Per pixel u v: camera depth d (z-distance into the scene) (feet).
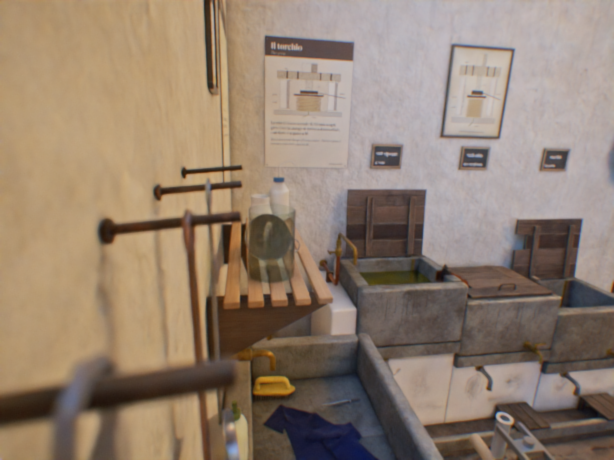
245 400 3.805
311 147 7.119
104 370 0.265
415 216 7.557
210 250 1.123
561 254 8.408
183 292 1.537
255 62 6.563
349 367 5.126
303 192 7.359
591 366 7.382
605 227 8.851
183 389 0.241
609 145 8.249
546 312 6.803
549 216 8.495
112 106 0.733
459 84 7.261
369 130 7.241
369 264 7.580
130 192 0.842
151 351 1.009
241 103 6.711
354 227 7.372
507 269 7.914
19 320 0.421
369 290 6.063
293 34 6.540
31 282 0.446
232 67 6.522
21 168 0.429
